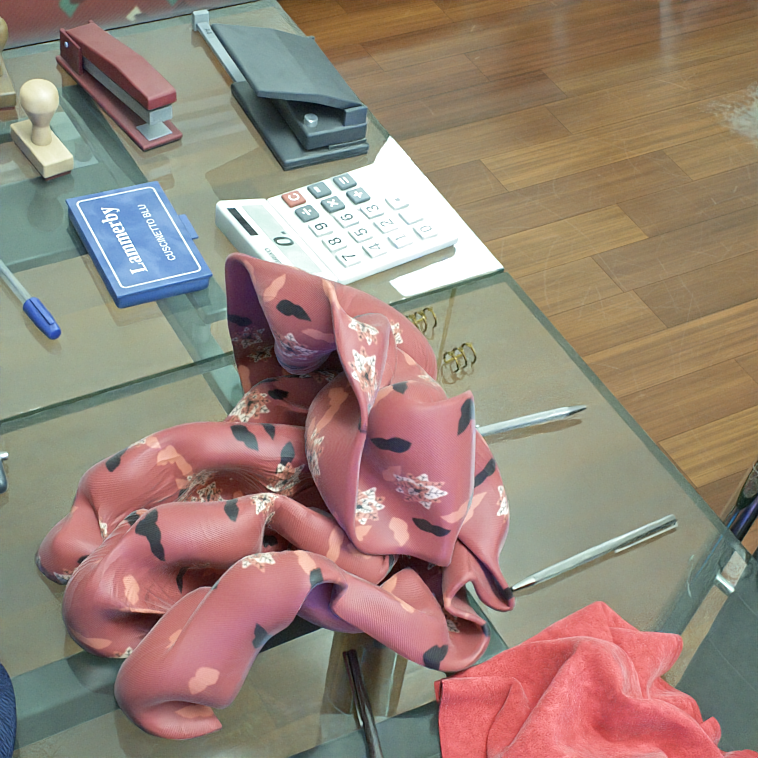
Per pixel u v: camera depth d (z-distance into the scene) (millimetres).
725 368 2246
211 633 853
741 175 2576
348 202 1213
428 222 1201
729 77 2775
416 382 920
